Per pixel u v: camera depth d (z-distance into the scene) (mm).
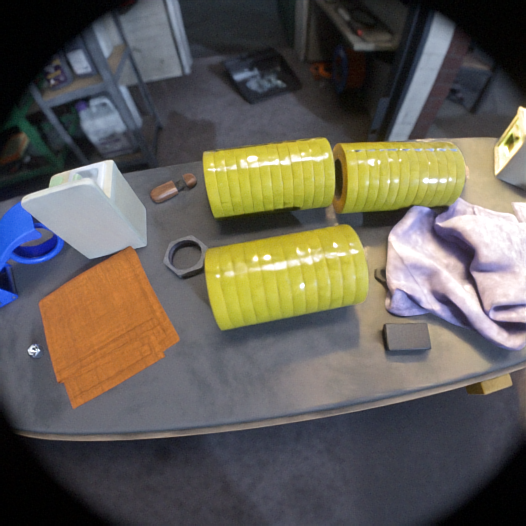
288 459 861
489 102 1661
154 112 1428
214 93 1689
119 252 340
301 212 371
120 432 265
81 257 350
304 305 253
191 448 879
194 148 1471
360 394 275
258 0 2454
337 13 1202
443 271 284
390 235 329
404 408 916
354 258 244
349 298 258
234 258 247
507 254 279
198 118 1582
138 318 309
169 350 298
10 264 349
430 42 924
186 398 277
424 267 292
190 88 1727
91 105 1084
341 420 908
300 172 299
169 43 1593
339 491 813
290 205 324
